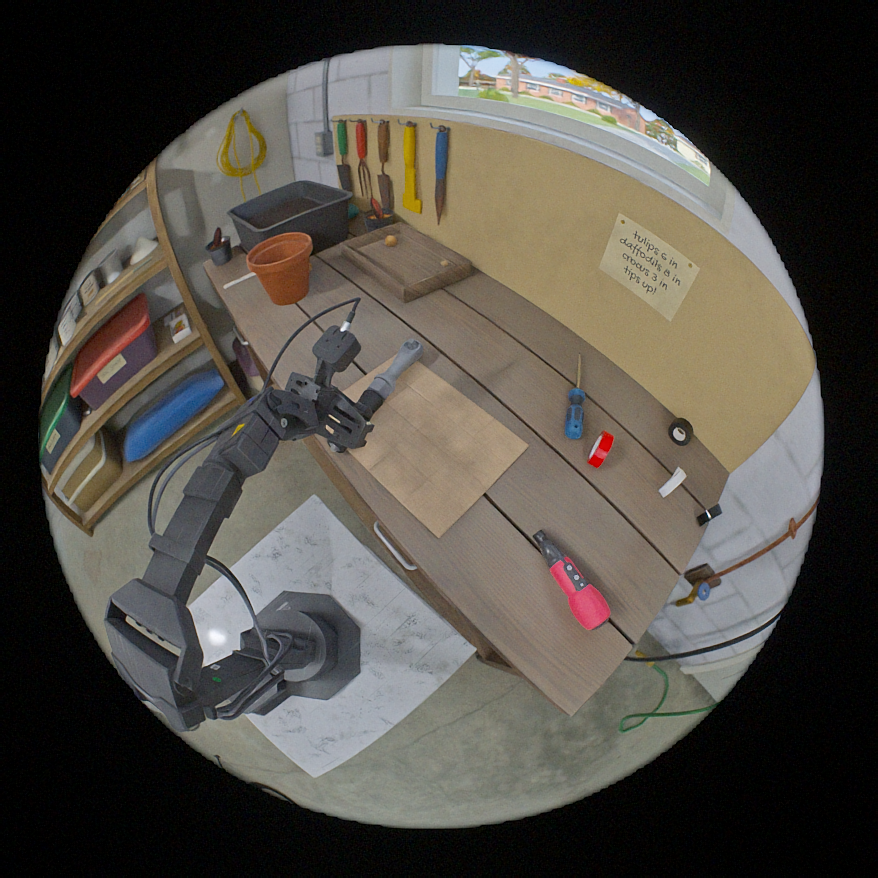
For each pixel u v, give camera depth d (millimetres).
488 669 1084
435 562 476
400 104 654
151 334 1136
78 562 1081
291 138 1086
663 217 403
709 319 444
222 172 981
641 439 588
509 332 720
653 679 993
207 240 1232
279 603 566
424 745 915
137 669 135
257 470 298
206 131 735
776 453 430
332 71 605
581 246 578
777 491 448
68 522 1195
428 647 546
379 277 782
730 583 654
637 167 391
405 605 586
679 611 901
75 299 694
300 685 486
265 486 1443
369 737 447
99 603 1000
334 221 844
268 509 1389
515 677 1064
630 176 404
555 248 629
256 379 1656
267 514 1377
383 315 739
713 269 383
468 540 493
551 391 639
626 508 517
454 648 546
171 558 219
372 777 814
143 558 1205
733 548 616
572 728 923
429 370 651
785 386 349
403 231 919
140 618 167
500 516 513
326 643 479
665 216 398
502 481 542
